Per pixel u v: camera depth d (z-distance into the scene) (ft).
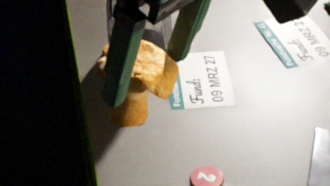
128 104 1.874
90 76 2.740
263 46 2.859
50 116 7.122
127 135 2.472
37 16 8.564
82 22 3.035
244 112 2.548
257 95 2.620
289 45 2.849
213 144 2.424
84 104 2.612
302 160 2.352
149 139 2.453
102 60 1.867
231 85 2.662
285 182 2.277
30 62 7.841
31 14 8.603
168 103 2.600
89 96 2.645
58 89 7.455
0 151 6.748
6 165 6.599
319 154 2.324
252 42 2.883
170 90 1.822
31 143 6.821
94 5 3.138
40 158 6.657
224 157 2.373
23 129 6.982
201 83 2.676
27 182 6.421
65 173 6.495
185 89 2.652
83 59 2.827
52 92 7.419
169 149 2.411
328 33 2.916
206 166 2.330
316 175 2.251
